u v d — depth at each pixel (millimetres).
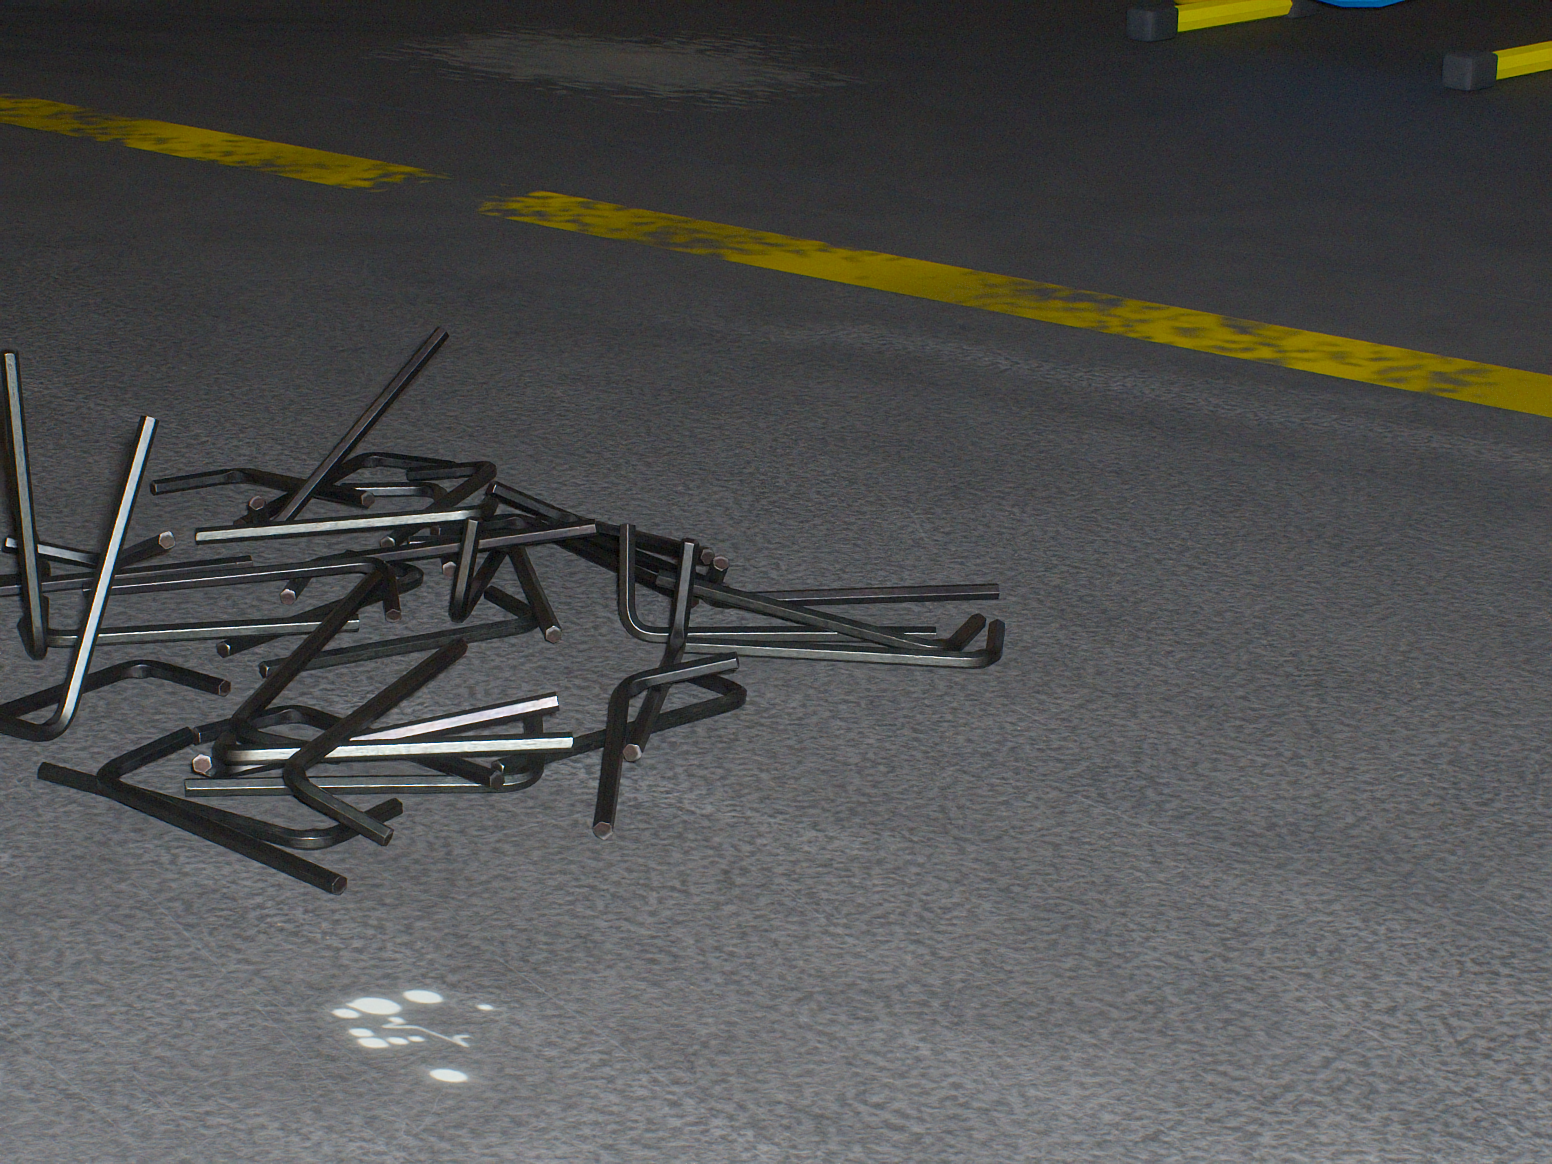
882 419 1126
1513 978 722
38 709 854
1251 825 800
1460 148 1586
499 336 1220
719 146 1556
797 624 930
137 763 803
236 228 1377
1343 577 978
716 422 1119
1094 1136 651
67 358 1180
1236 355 1213
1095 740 851
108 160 1500
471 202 1432
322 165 1498
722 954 726
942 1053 683
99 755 828
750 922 742
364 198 1436
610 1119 654
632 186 1469
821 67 1758
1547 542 1013
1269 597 959
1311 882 769
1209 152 1565
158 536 890
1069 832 794
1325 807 811
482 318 1245
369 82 1692
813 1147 645
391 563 960
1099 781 824
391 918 740
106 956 719
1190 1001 709
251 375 1163
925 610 943
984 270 1333
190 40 1798
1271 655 913
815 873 768
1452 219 1439
